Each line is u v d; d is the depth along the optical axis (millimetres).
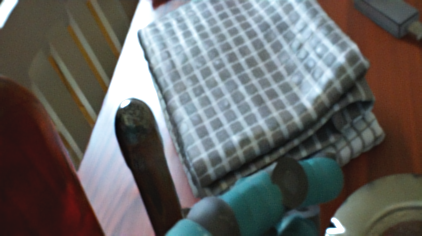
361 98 360
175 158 439
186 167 388
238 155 349
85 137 587
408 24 464
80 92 591
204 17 433
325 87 353
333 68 357
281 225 182
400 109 419
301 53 381
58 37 565
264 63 391
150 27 442
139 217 409
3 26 483
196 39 417
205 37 415
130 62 536
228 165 348
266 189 163
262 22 413
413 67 444
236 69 390
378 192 334
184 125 370
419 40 463
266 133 352
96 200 430
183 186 419
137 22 578
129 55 544
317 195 173
